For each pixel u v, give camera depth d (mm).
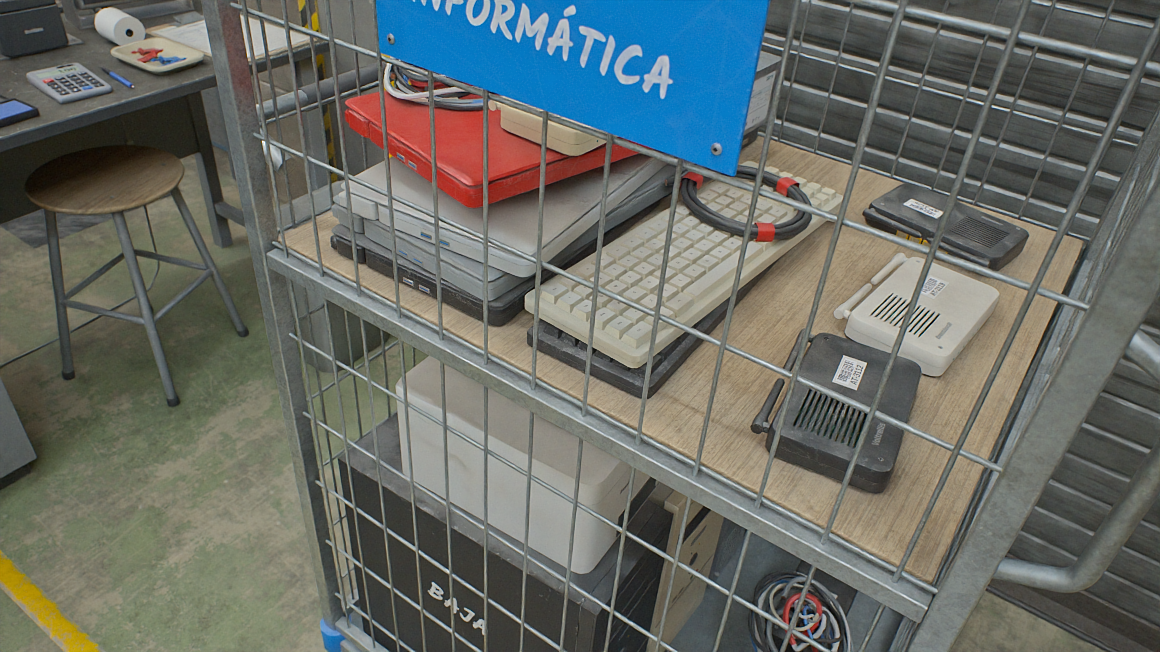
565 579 921
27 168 2051
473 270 815
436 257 778
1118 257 434
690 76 525
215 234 2593
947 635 619
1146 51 394
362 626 1414
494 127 871
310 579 1680
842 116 1523
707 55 512
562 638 974
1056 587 551
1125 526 505
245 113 850
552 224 836
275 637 1575
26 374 2100
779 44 1529
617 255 874
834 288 944
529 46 587
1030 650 1661
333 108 2131
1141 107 1253
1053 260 1027
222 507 1809
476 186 779
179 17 1975
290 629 1590
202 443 1954
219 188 2514
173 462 1902
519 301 850
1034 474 518
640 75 546
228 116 852
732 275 872
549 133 822
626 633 1142
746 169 1020
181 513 1789
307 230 967
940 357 808
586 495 933
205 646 1551
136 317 1945
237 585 1658
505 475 996
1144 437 1477
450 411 1003
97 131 2155
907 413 737
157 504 1804
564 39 567
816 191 1029
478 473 1024
